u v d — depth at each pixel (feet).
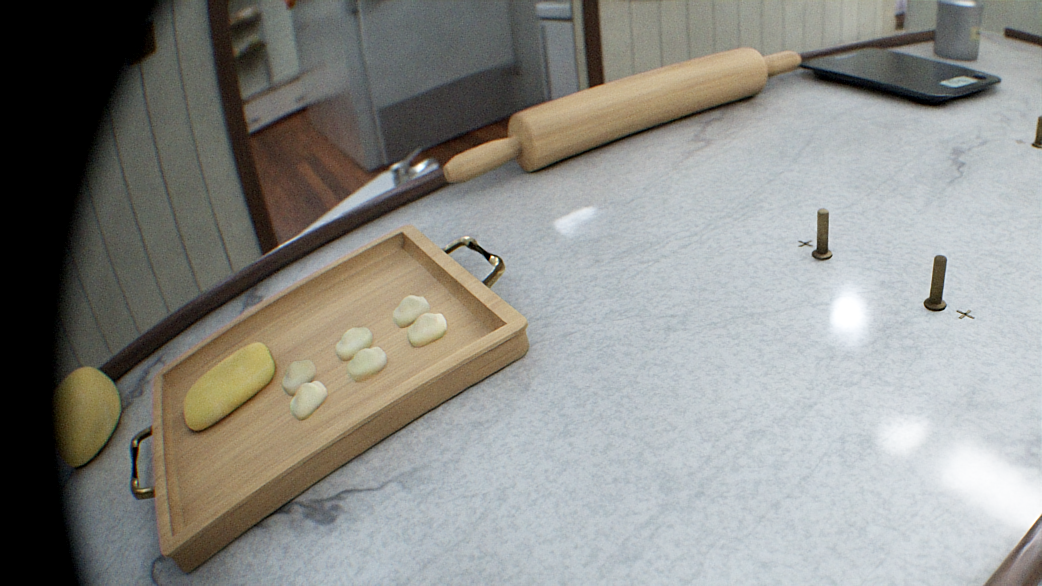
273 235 4.179
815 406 1.147
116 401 1.006
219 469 0.925
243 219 3.911
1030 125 2.363
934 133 2.216
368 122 10.203
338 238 1.700
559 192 1.834
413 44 9.952
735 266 1.494
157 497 0.797
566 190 1.843
